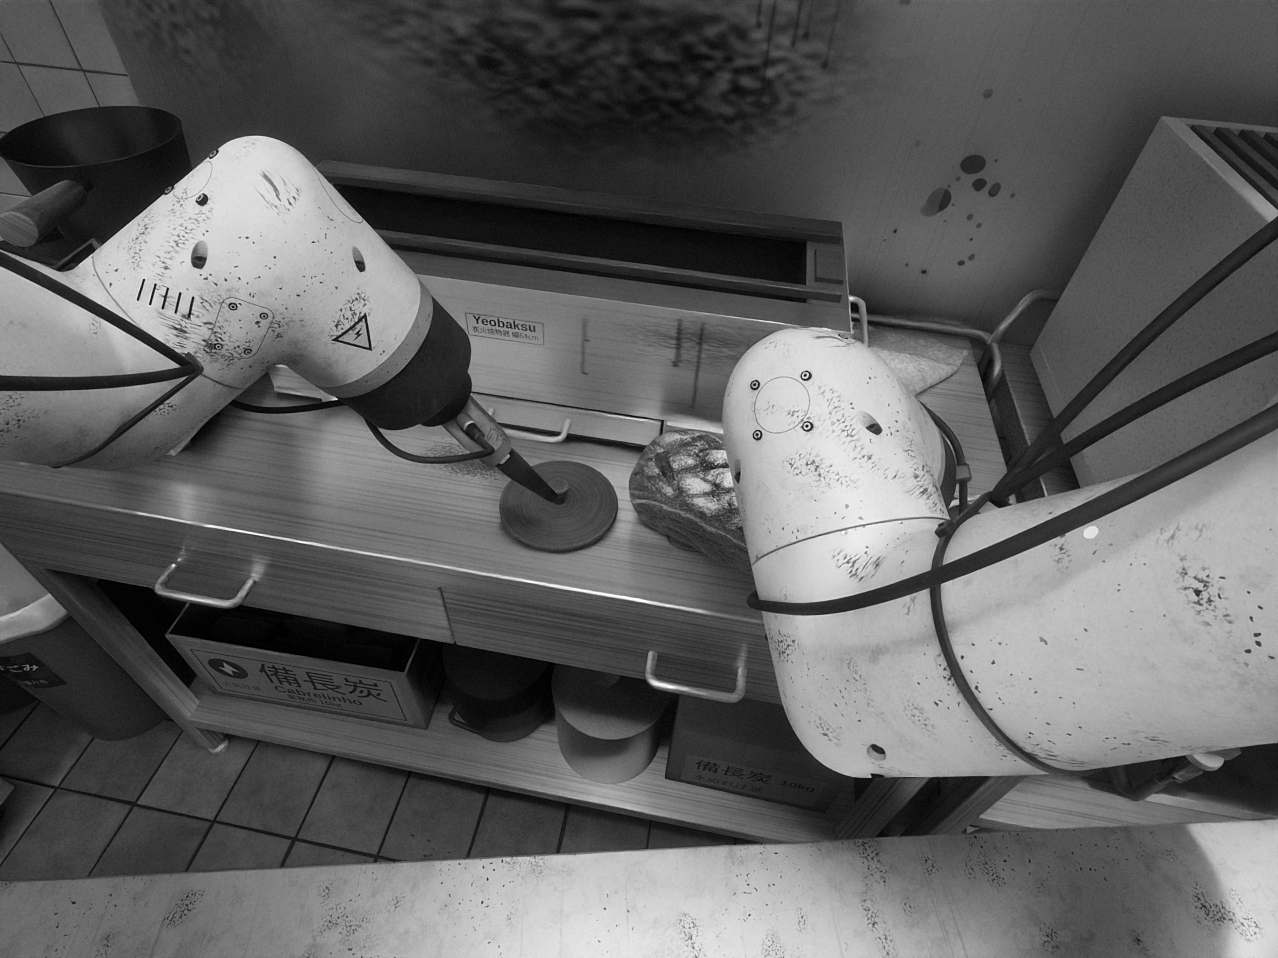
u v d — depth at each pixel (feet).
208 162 1.224
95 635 3.336
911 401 1.224
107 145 2.714
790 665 1.087
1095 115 2.582
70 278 1.190
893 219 2.981
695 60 2.682
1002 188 2.817
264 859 3.958
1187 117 2.536
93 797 4.152
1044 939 1.478
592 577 2.241
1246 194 1.924
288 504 2.401
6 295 1.021
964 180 2.821
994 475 2.649
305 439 2.628
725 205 3.067
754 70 2.671
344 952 1.411
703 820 3.709
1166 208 2.252
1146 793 2.676
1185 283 2.102
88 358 1.137
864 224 3.018
